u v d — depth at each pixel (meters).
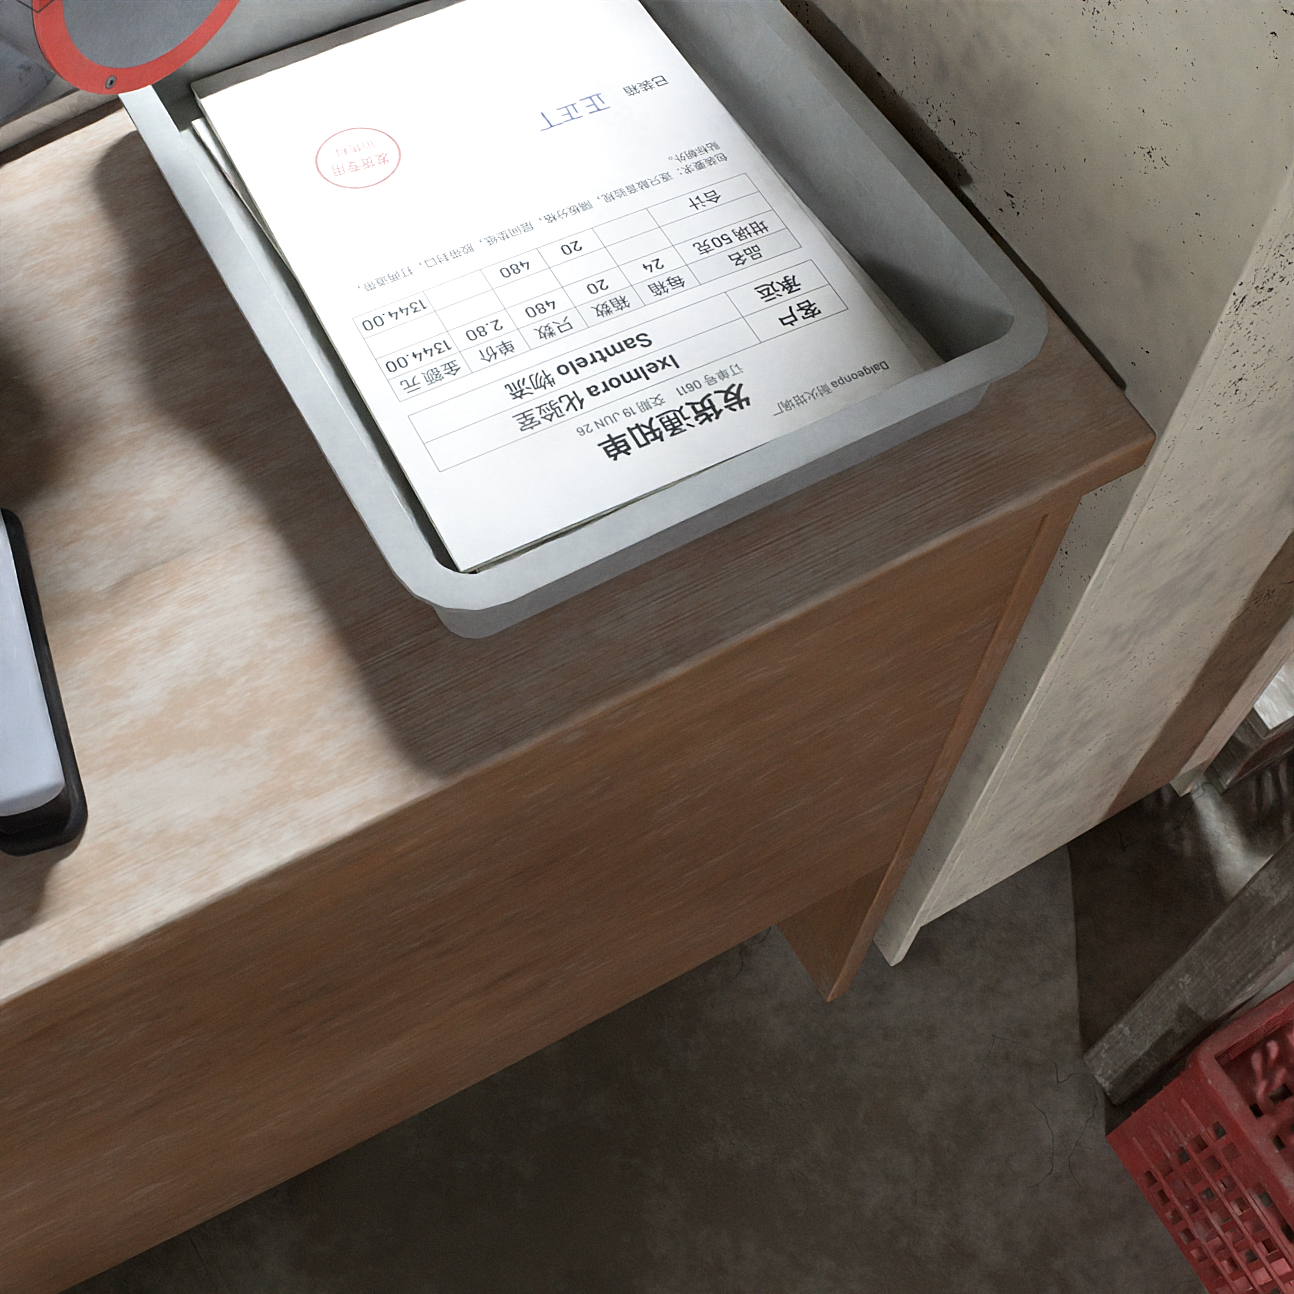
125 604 0.689
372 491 0.653
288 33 0.816
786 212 0.781
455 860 0.758
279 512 0.711
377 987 0.838
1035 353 0.700
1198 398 0.771
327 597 0.695
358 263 0.756
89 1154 0.823
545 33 0.827
